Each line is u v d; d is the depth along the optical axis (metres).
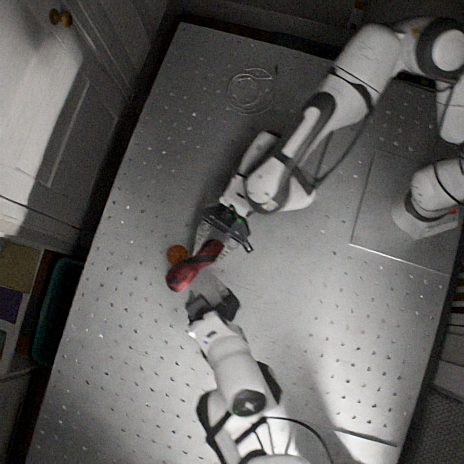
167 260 1.219
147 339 1.190
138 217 1.235
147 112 1.277
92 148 1.835
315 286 1.212
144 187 1.246
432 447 1.996
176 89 1.287
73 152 1.663
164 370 1.180
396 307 1.205
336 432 1.148
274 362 1.184
